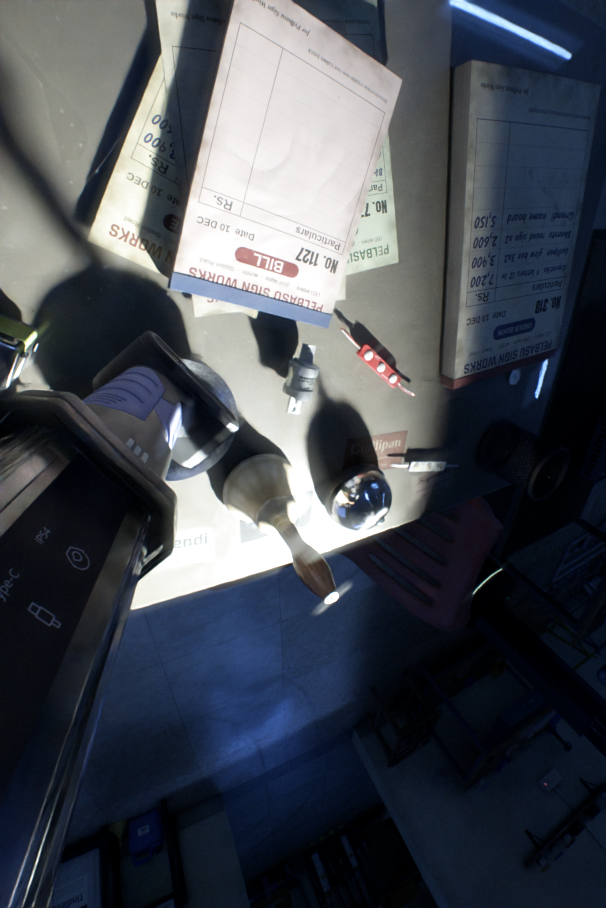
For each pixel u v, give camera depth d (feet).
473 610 7.573
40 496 0.248
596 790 8.088
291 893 13.575
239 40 0.749
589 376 6.053
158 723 6.038
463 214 1.165
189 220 0.868
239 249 0.947
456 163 1.122
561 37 1.125
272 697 7.174
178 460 0.869
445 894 6.628
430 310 1.369
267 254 0.982
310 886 13.782
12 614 0.176
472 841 7.376
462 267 1.244
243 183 0.883
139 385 0.597
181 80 0.770
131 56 0.728
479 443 1.835
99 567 0.253
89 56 0.698
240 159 0.857
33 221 0.779
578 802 7.902
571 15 1.105
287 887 12.389
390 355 1.375
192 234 0.884
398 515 1.784
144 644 5.142
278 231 0.968
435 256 1.281
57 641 0.187
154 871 6.843
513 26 1.043
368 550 3.492
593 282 5.083
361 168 0.986
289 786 9.671
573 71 1.200
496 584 7.528
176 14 0.713
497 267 1.311
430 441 1.665
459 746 9.136
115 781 6.253
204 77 0.785
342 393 1.353
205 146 0.814
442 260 1.301
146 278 0.935
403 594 3.209
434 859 7.126
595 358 5.915
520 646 6.976
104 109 0.749
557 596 12.576
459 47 1.006
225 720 6.844
